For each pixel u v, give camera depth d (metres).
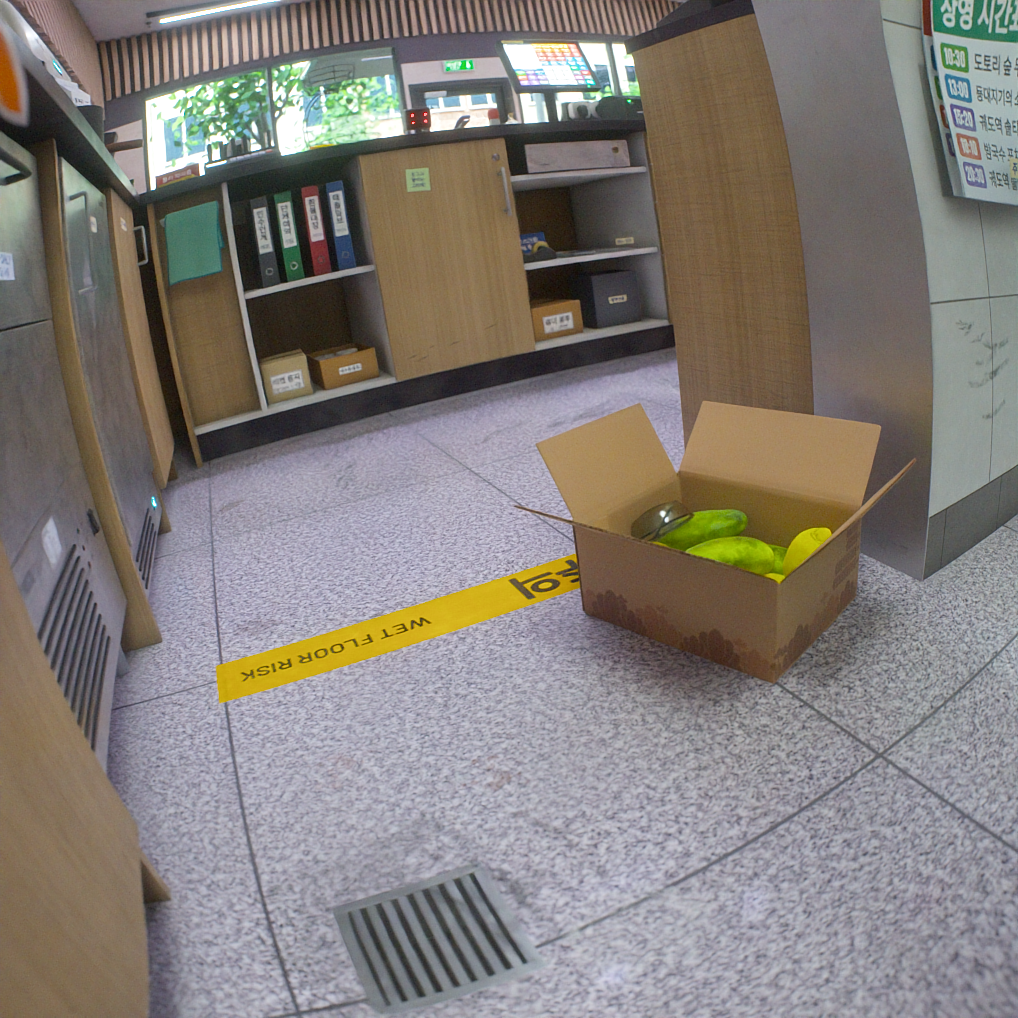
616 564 0.936
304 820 0.691
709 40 0.956
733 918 0.500
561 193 3.020
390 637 1.033
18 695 0.379
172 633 1.125
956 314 0.817
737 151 1.025
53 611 0.642
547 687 0.871
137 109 4.867
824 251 0.933
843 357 0.970
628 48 1.159
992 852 0.456
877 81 0.693
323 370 2.290
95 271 0.955
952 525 0.929
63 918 0.300
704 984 0.438
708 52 0.974
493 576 1.172
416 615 1.085
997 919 0.400
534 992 0.463
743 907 0.509
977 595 0.856
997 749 0.575
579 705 0.827
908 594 0.906
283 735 0.838
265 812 0.705
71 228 0.907
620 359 2.671
